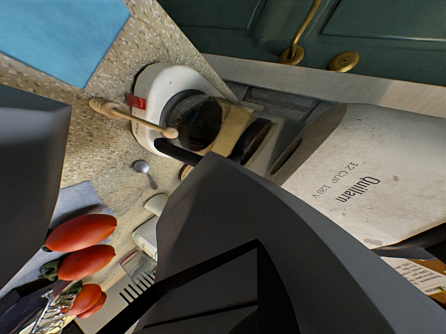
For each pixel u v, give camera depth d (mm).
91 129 132
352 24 287
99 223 158
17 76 84
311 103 315
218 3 379
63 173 136
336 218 93
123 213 258
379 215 81
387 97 249
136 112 144
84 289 270
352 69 306
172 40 142
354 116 81
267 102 357
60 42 75
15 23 63
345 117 82
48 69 78
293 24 325
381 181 76
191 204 51
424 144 67
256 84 335
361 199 83
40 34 69
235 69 344
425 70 264
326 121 93
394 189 75
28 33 67
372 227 85
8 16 61
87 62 88
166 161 267
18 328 194
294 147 186
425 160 67
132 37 115
